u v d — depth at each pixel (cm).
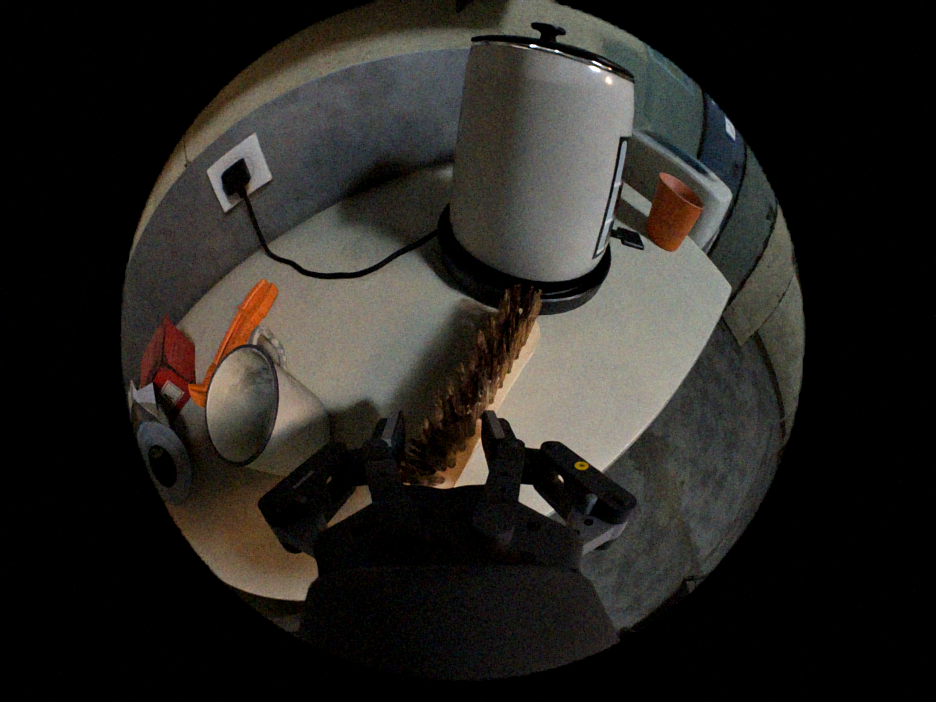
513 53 7.4
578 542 5.9
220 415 13.5
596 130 11.0
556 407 20.0
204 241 23.4
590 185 14.3
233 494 15.4
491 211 18.0
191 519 10.9
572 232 17.5
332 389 21.3
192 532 9.3
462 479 17.7
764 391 89.8
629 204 33.9
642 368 21.0
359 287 26.5
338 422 19.9
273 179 25.7
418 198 34.0
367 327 24.1
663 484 82.6
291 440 13.8
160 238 14.9
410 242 29.4
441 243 25.1
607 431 18.6
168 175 9.1
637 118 47.4
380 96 24.7
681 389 104.0
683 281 26.1
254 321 23.6
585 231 17.6
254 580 9.9
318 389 21.3
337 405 20.6
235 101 11.1
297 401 15.3
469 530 6.8
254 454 10.9
